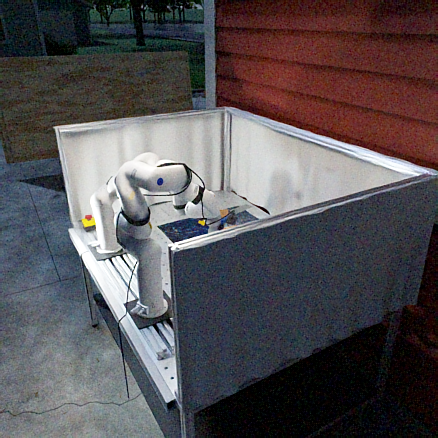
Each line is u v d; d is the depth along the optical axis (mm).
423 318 1855
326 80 2066
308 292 1359
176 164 1440
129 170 1392
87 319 2820
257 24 2456
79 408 2186
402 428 2081
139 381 2050
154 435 2044
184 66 5942
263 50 2460
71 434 2054
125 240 1560
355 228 1361
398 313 1802
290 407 1913
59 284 3189
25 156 5245
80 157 2348
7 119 5061
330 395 1973
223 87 2975
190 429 1377
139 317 1613
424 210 1541
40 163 5800
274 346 1389
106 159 2431
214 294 1152
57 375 2386
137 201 1402
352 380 2053
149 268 1526
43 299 3022
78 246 2212
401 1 1631
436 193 1535
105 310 2542
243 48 2640
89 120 5504
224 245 1102
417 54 1612
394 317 1818
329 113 2095
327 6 1963
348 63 1912
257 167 2579
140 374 2090
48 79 5169
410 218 1525
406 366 2007
